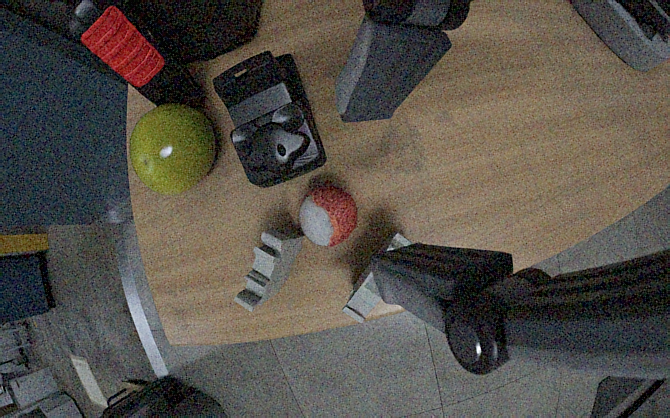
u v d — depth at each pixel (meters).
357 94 0.055
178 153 0.135
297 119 0.147
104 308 1.136
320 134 0.173
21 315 0.877
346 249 0.170
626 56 0.114
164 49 0.131
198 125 0.145
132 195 0.203
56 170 0.391
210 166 0.168
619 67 0.125
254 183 0.162
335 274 0.171
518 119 0.151
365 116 0.068
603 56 0.130
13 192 0.312
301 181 0.175
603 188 0.137
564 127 0.143
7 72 0.099
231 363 0.972
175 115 0.133
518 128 0.151
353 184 0.169
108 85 0.290
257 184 0.163
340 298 0.170
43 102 0.208
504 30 0.150
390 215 0.166
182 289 0.192
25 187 0.342
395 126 0.165
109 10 0.066
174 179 0.143
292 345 0.926
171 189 0.149
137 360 1.090
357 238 0.169
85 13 0.056
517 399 0.772
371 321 0.880
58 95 0.224
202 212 0.188
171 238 0.193
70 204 0.592
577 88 0.139
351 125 0.170
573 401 0.707
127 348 1.103
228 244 0.184
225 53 0.187
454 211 0.159
